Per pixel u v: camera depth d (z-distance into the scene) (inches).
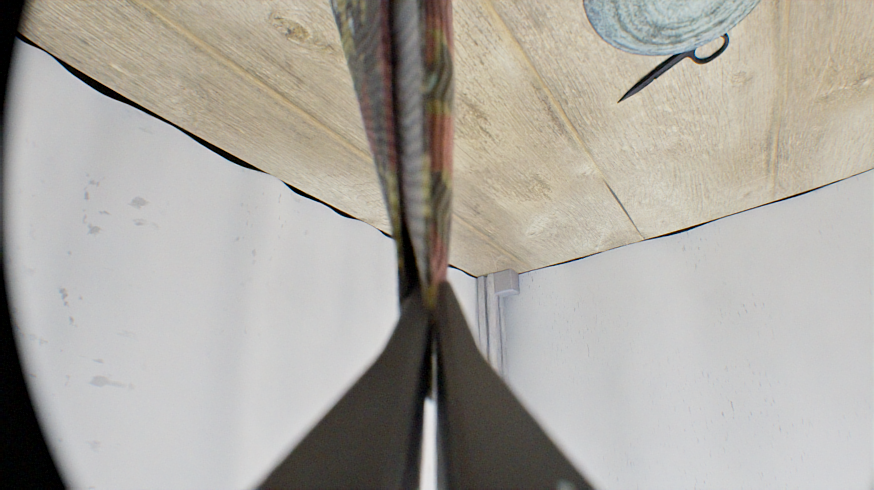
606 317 29.52
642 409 26.31
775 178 22.88
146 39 12.71
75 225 12.83
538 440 1.99
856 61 15.03
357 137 17.93
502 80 15.49
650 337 27.43
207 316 16.34
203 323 16.13
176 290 15.46
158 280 14.84
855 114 17.98
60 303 11.85
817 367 21.79
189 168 16.93
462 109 16.74
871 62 15.04
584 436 28.11
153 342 14.21
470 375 2.43
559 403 29.59
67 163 12.97
